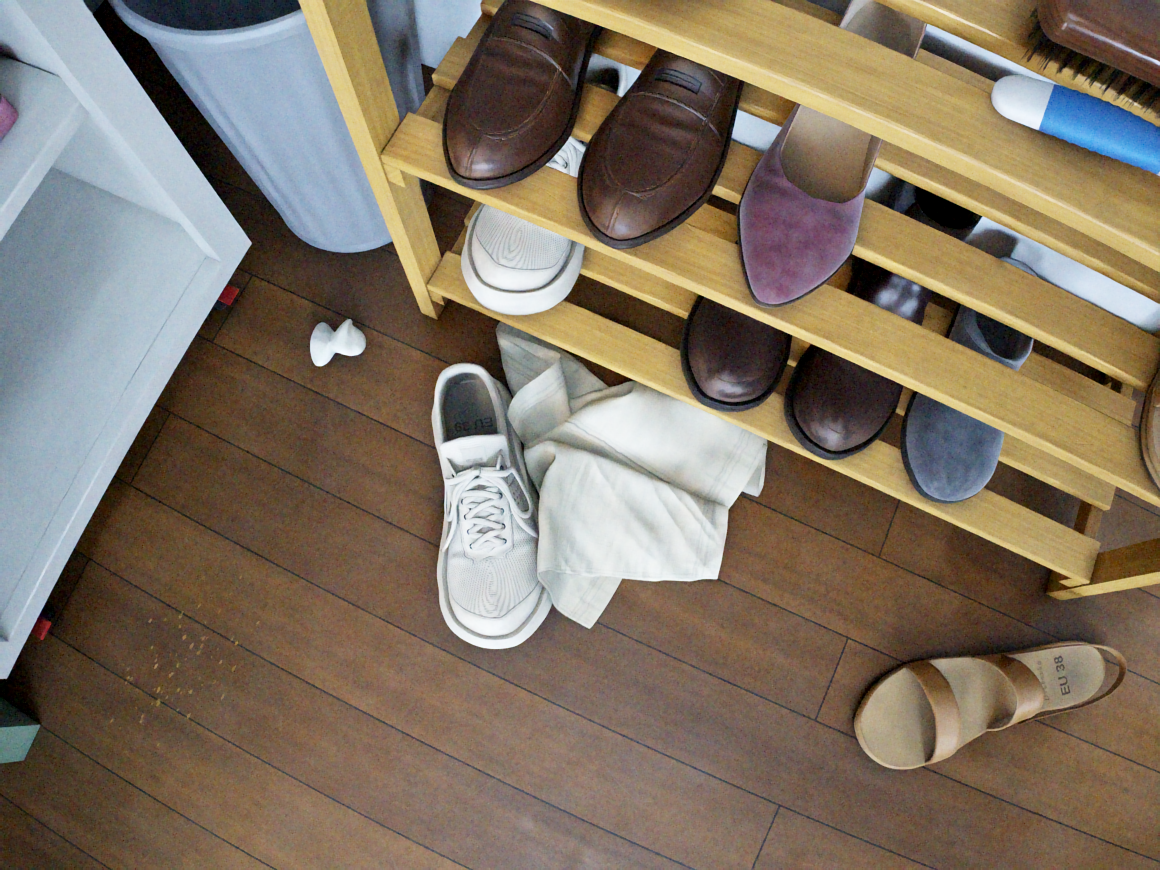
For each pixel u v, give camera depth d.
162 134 0.597
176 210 0.664
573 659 0.759
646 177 0.523
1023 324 0.539
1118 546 0.788
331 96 0.614
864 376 0.695
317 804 0.721
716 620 0.769
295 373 0.829
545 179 0.562
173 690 0.745
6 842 0.701
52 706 0.738
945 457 0.686
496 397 0.736
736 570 0.781
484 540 0.715
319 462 0.805
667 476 0.799
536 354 0.813
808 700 0.750
